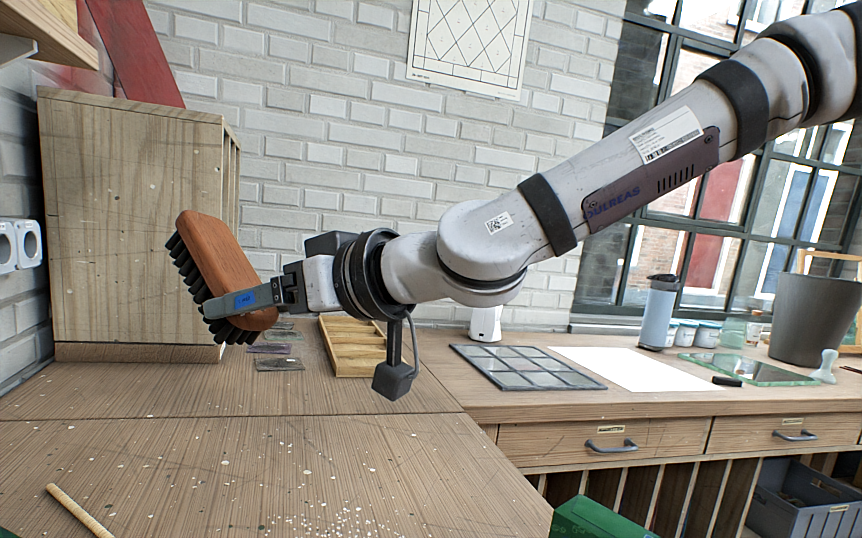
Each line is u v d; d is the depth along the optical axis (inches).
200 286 17.44
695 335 64.70
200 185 31.77
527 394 38.19
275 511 18.95
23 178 29.13
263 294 14.03
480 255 10.62
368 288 12.37
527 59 53.85
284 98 47.66
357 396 31.90
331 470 22.45
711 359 55.65
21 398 26.10
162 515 17.93
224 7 44.29
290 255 51.76
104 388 28.58
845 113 9.49
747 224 77.26
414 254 12.10
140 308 32.57
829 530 63.01
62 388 27.93
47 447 21.62
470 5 50.50
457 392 36.94
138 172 30.54
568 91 56.19
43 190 31.40
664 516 54.88
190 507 18.58
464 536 18.71
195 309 33.63
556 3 53.31
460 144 54.14
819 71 9.06
